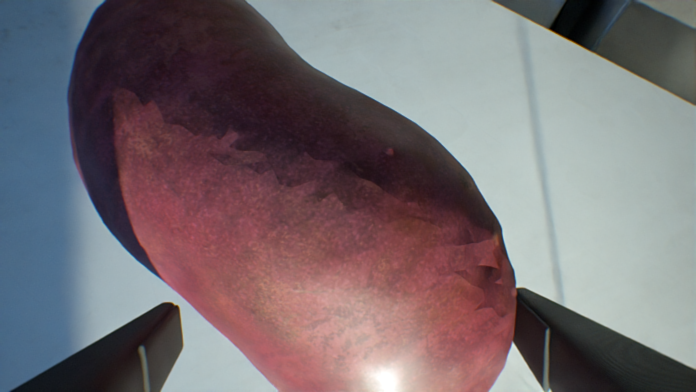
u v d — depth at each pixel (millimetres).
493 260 111
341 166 99
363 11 657
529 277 515
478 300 106
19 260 464
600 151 598
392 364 103
